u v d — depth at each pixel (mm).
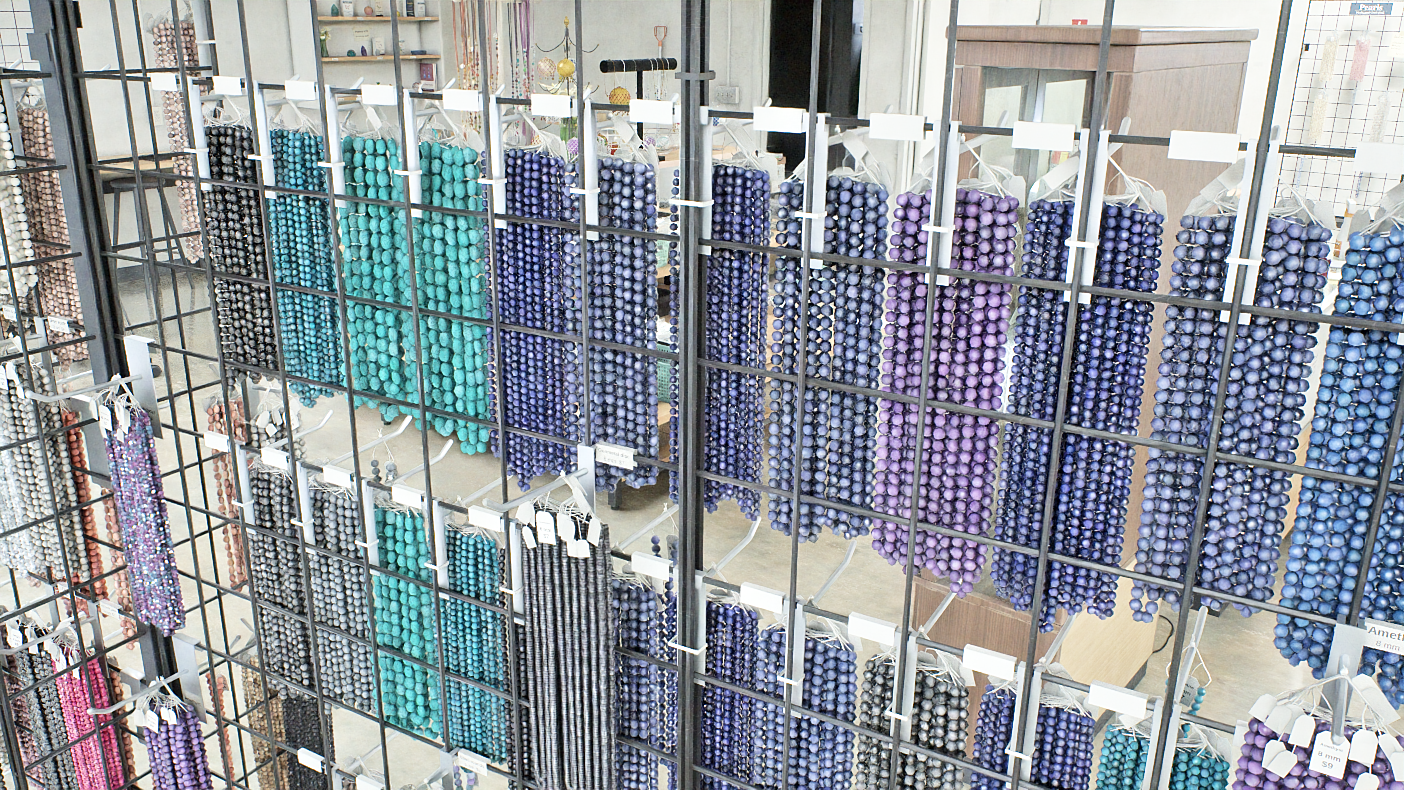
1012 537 654
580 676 789
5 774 1512
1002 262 614
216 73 1073
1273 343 560
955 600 2706
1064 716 675
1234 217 558
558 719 822
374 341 875
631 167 718
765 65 8691
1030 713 665
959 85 2382
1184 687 712
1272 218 549
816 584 3802
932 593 2743
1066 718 676
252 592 1017
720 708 814
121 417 977
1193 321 575
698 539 755
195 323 6824
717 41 8833
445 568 888
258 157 851
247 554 1005
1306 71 6344
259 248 921
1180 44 2326
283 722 1321
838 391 686
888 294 649
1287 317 534
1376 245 525
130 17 7483
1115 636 2916
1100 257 594
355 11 8741
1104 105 2943
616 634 836
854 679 747
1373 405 548
